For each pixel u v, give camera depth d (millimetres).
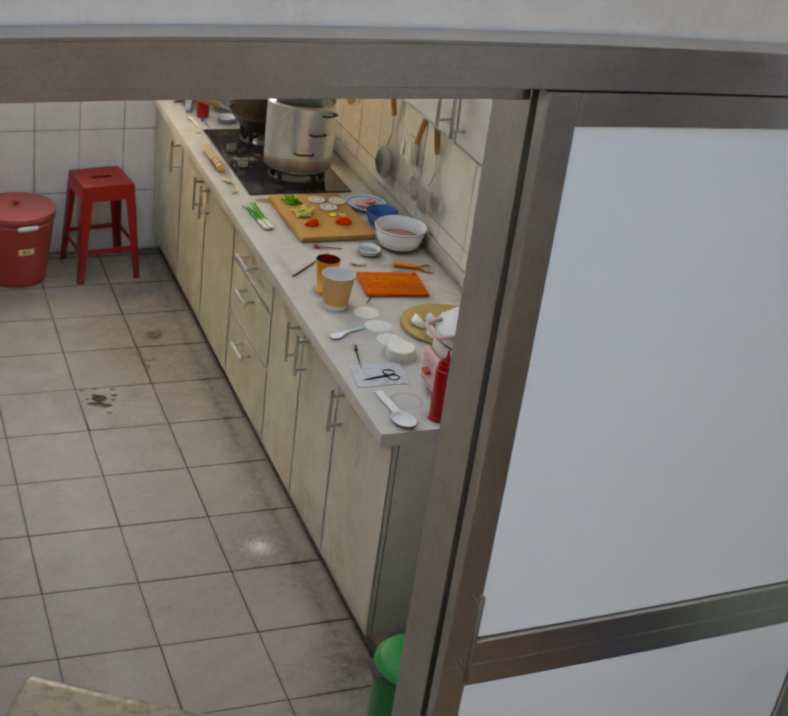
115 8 1631
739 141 2041
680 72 1911
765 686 2830
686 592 2555
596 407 2216
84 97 1676
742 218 2123
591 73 1858
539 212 1957
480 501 2210
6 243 5487
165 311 5597
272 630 3866
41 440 4606
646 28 1923
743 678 2781
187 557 4123
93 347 5244
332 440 3874
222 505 4396
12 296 5554
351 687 3686
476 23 1822
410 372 3697
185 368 5182
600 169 1973
